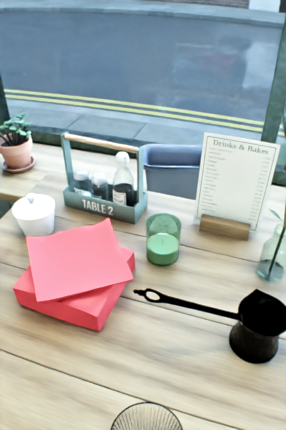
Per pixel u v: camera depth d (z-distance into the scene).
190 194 1.084
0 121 1.397
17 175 1.221
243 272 0.714
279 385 0.536
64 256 0.664
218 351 0.581
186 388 0.534
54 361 0.564
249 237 0.794
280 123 1.062
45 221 0.753
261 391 0.529
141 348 0.585
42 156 1.321
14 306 0.645
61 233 0.695
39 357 0.569
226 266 0.727
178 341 0.596
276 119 1.056
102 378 0.545
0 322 0.618
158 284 0.689
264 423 0.492
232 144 0.690
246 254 0.753
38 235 0.772
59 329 0.610
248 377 0.547
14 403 0.510
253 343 0.543
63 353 0.576
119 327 0.615
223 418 0.499
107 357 0.572
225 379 0.544
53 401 0.515
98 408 0.509
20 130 1.146
